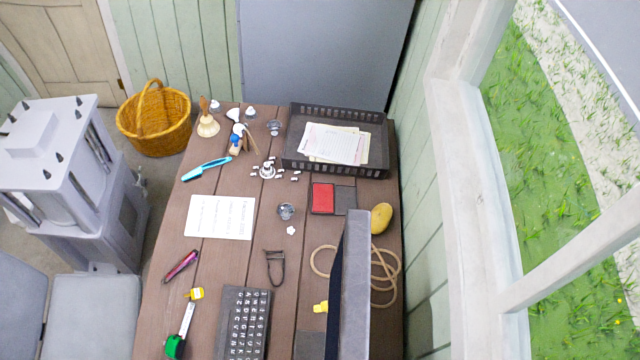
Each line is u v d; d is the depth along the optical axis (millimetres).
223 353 836
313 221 1096
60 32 1692
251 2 1149
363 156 1242
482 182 742
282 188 1149
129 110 1997
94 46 1806
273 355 867
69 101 1149
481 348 583
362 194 1167
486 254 676
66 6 1552
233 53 1887
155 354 819
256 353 842
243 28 1242
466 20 814
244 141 1173
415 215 1044
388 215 1078
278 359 862
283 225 1078
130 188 1566
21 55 1807
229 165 1176
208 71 1996
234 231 1048
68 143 1041
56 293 1106
